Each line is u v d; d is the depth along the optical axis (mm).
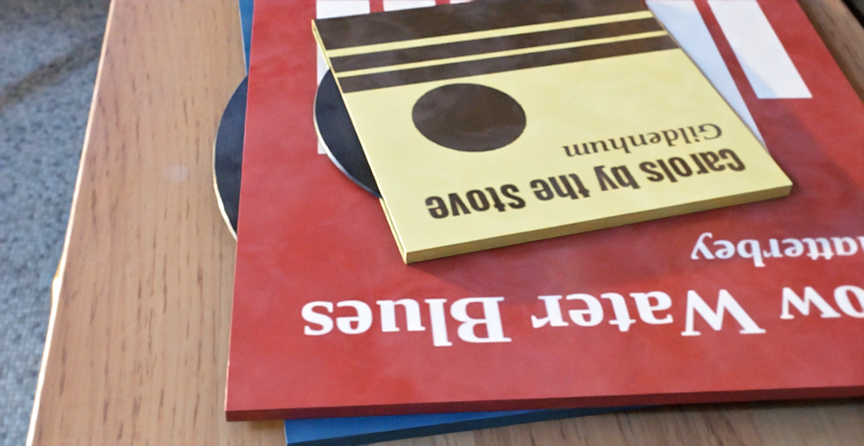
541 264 448
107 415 396
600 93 530
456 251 448
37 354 1333
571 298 434
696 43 582
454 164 483
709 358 414
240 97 530
